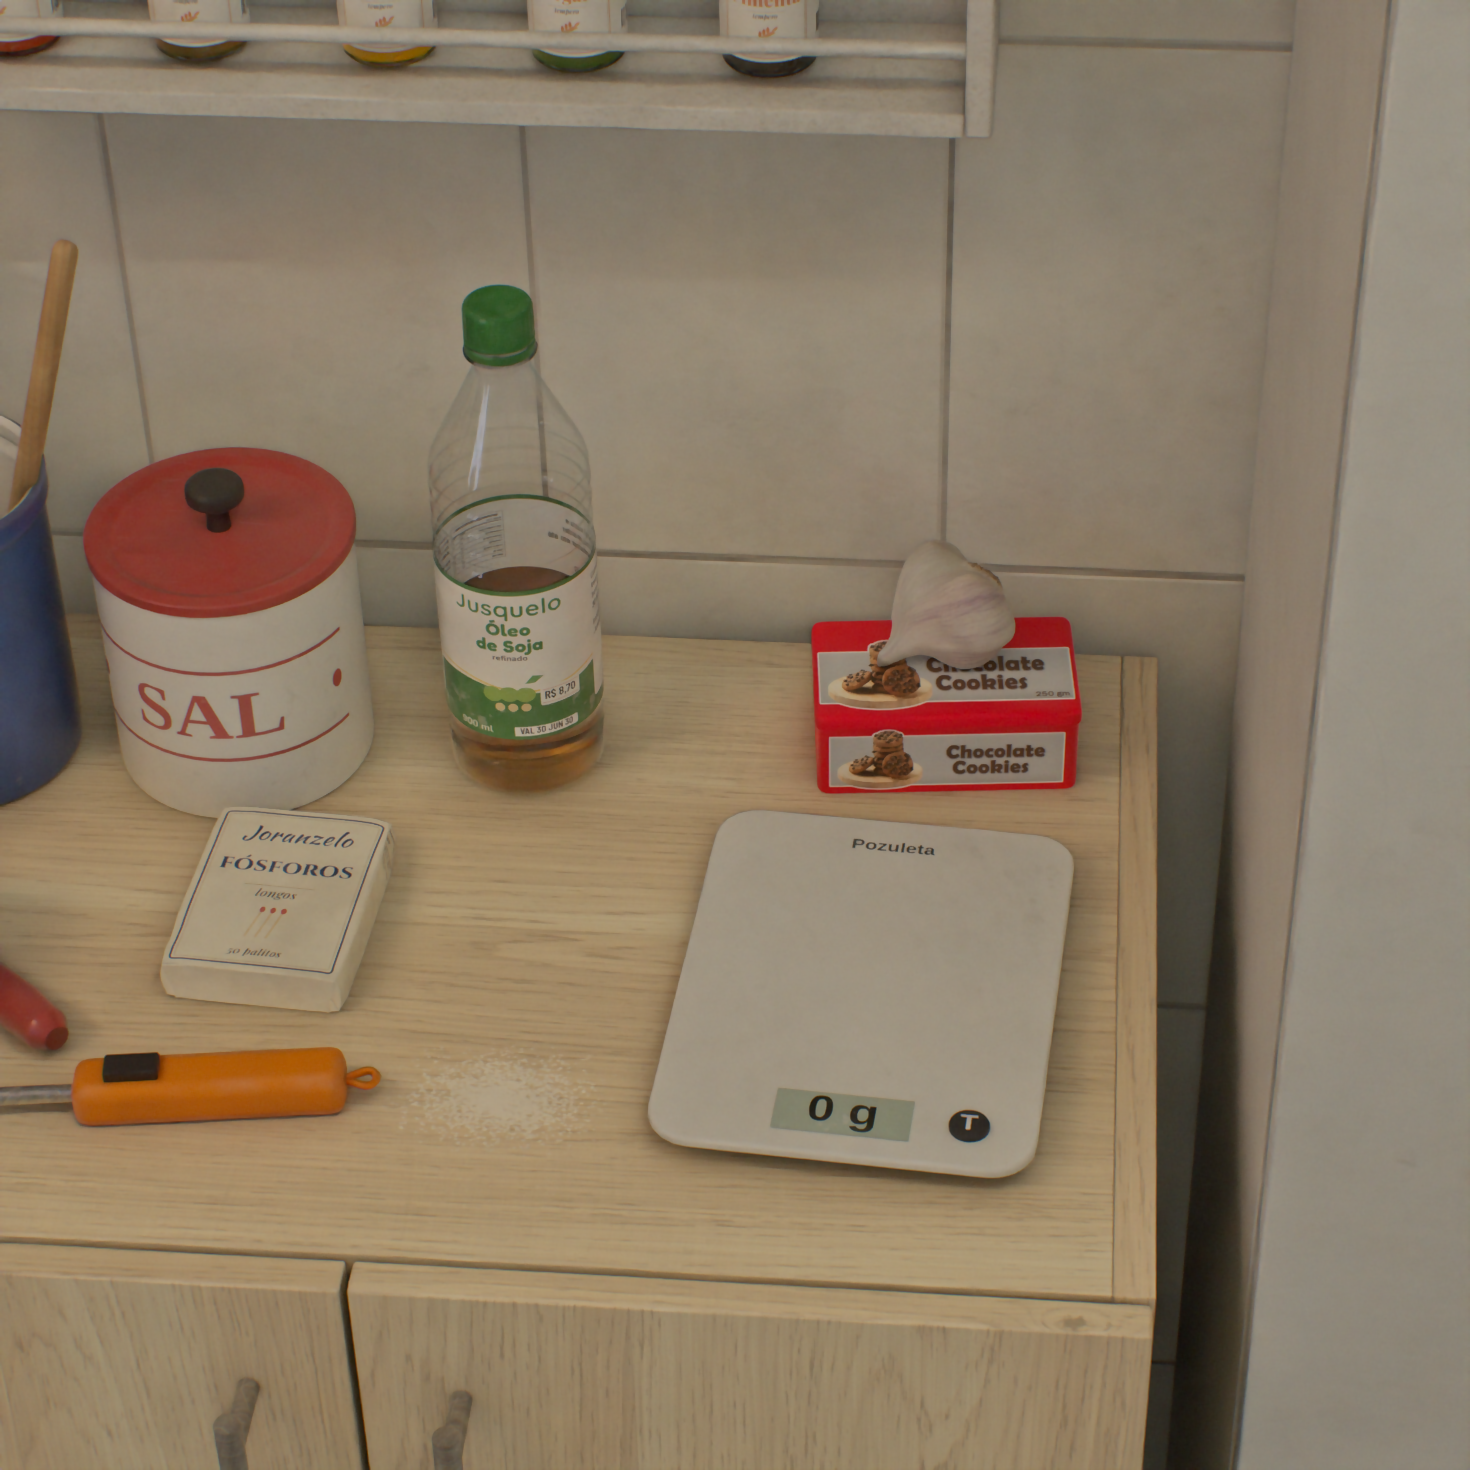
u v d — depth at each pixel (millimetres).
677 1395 1567
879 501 1829
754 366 1783
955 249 1730
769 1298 1536
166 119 1724
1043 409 1784
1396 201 1193
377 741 1818
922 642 1758
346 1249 1560
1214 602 1850
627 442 1820
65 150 1740
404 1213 1575
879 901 1694
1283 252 1626
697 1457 1593
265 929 1680
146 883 1741
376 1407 1591
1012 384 1776
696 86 1609
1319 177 1424
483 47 1639
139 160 1740
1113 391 1773
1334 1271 1523
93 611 1922
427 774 1798
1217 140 1680
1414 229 1200
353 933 1677
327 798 1786
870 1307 1531
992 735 1756
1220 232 1711
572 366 1793
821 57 1626
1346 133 1300
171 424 1838
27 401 1682
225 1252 1565
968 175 1704
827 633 1798
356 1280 1548
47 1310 1569
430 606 1898
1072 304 1744
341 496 1752
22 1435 1626
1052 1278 1538
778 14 1589
